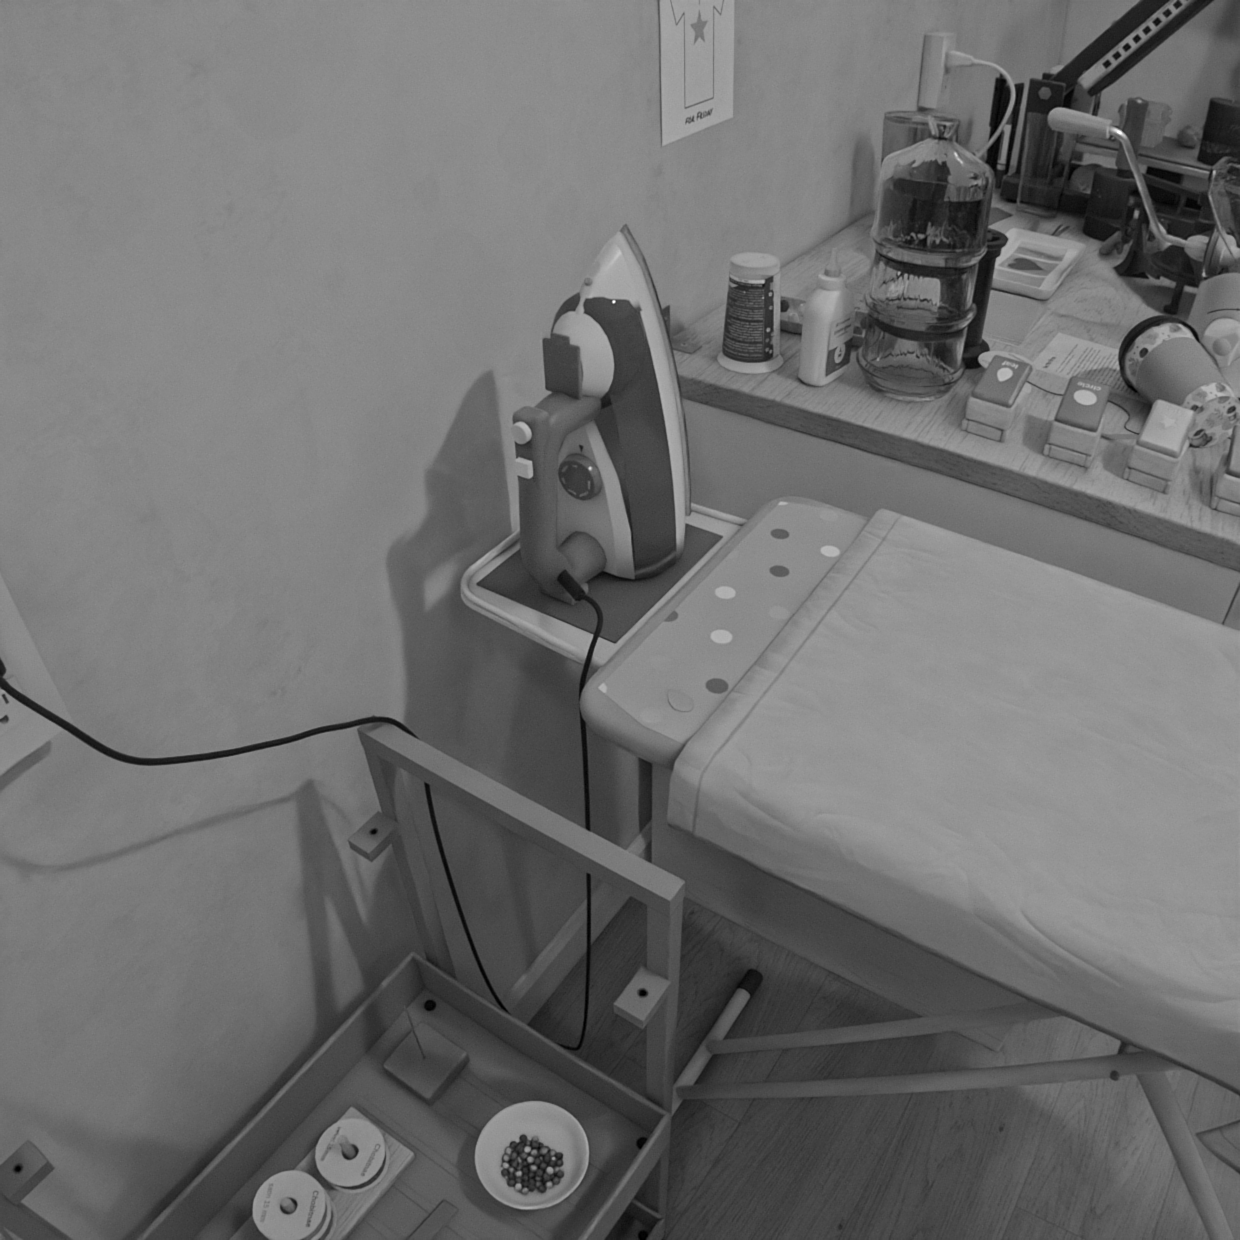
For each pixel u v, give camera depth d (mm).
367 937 962
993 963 547
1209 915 515
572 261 864
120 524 567
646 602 778
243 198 557
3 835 559
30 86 419
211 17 487
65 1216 697
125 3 442
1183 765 606
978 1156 1193
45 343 483
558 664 1108
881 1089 960
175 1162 805
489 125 710
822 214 1298
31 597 529
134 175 490
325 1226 739
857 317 1080
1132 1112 1220
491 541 914
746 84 1005
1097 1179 1151
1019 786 599
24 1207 543
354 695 819
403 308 709
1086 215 1375
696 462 1042
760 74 1023
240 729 716
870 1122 1242
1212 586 782
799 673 686
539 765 1154
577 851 625
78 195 467
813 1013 1377
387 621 824
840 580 768
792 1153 1213
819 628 723
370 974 991
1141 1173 1149
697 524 867
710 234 1057
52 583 538
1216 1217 831
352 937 939
